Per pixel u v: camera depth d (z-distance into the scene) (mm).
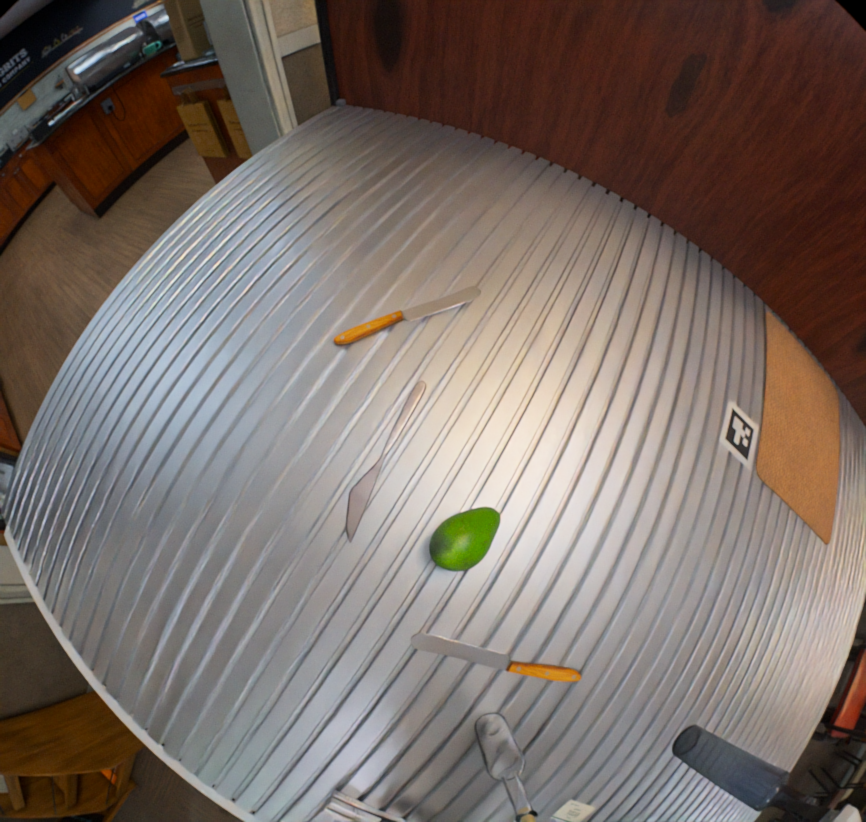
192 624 338
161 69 1100
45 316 1311
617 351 452
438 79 508
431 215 518
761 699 290
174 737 280
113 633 318
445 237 502
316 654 338
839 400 455
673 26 186
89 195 1343
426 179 551
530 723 315
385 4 349
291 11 373
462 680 336
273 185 549
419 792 282
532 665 329
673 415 428
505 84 462
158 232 1445
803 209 291
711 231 486
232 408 417
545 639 357
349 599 358
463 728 314
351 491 389
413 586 365
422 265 484
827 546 365
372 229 512
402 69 509
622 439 417
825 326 411
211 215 527
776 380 452
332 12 384
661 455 412
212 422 420
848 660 709
